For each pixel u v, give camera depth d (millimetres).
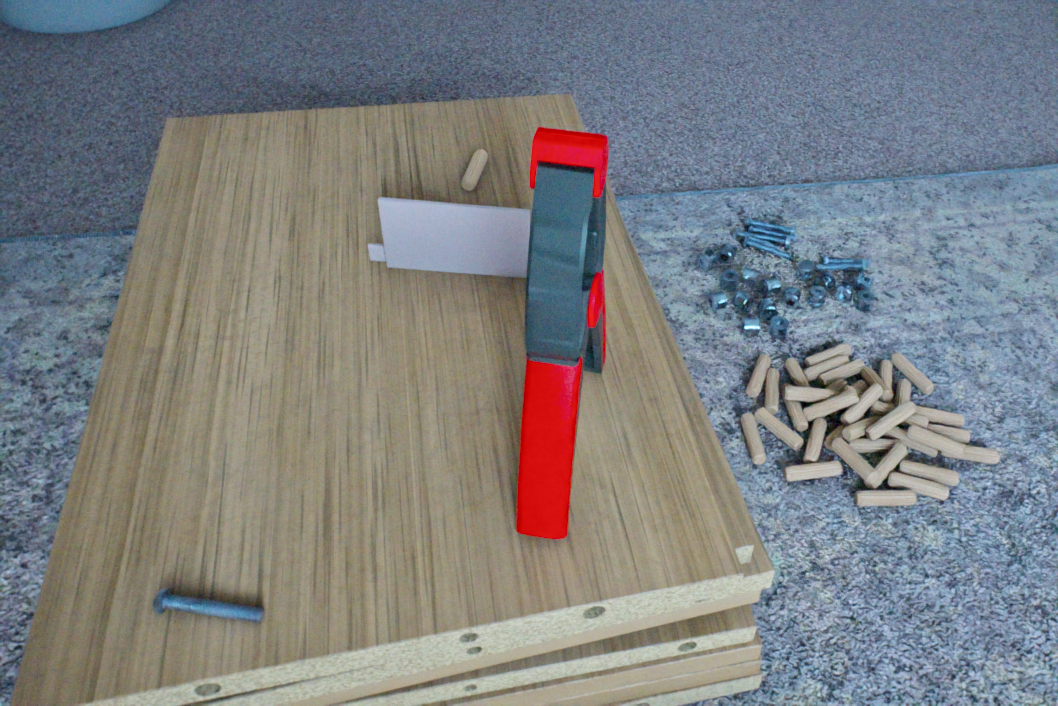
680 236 825
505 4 1181
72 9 1019
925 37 1200
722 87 1056
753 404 677
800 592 563
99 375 477
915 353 732
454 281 553
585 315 386
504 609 395
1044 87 1117
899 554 589
